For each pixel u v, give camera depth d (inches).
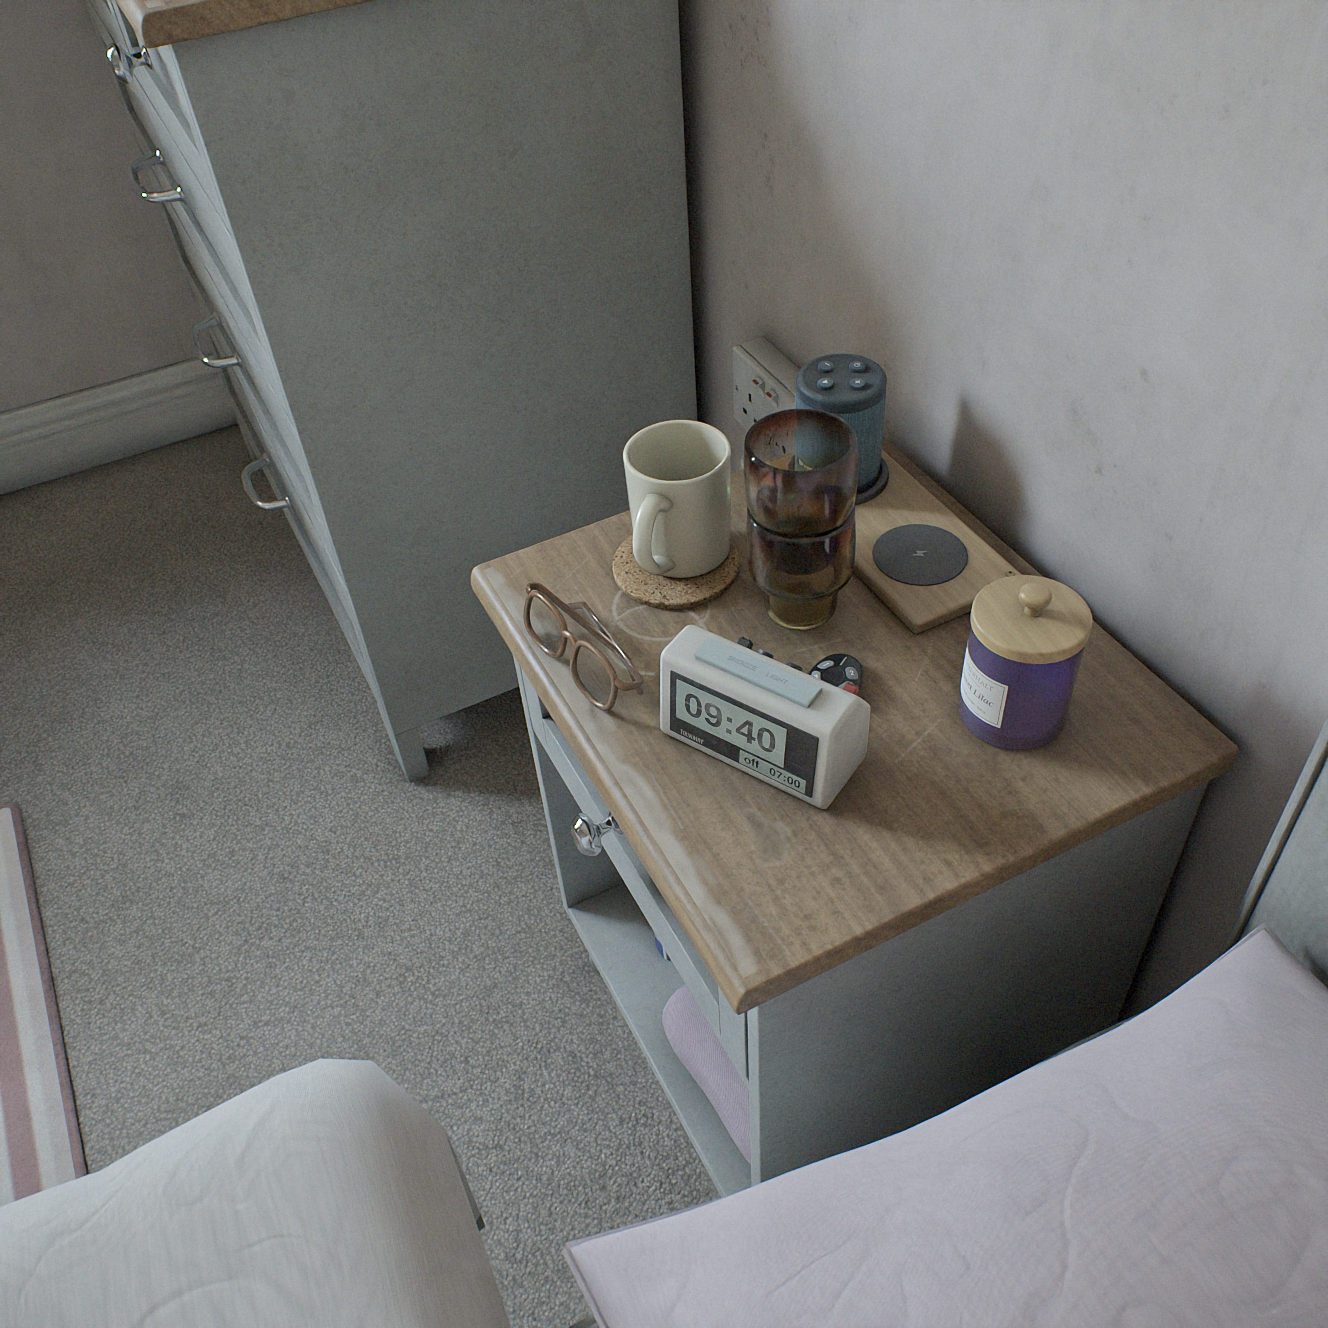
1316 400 27.93
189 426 85.85
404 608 56.63
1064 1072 24.66
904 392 42.75
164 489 82.43
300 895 59.42
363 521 52.73
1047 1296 20.37
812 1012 32.09
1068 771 32.94
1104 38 29.62
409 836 61.47
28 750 66.93
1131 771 32.83
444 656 59.56
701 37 46.50
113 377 82.13
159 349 82.35
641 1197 48.70
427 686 60.26
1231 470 30.86
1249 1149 21.79
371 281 46.39
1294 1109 22.49
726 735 32.86
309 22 40.22
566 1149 50.17
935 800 32.52
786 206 45.34
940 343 39.83
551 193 47.50
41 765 66.13
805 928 30.08
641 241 50.55
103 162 74.19
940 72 35.22
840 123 40.44
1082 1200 21.48
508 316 49.88
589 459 56.20
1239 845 35.75
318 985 56.00
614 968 50.39
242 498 81.30
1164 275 30.53
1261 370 28.97
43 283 76.76
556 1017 54.21
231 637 72.17
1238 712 33.77
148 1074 53.53
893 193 39.22
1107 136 30.59
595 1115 51.07
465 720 66.62
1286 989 26.14
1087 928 37.08
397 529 53.77
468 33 42.61
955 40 34.21
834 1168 24.14
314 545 66.65
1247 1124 22.22
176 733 67.17
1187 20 27.43
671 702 33.48
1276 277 27.71
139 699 69.10
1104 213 31.56
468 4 42.05
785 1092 34.42
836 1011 32.71
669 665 32.77
